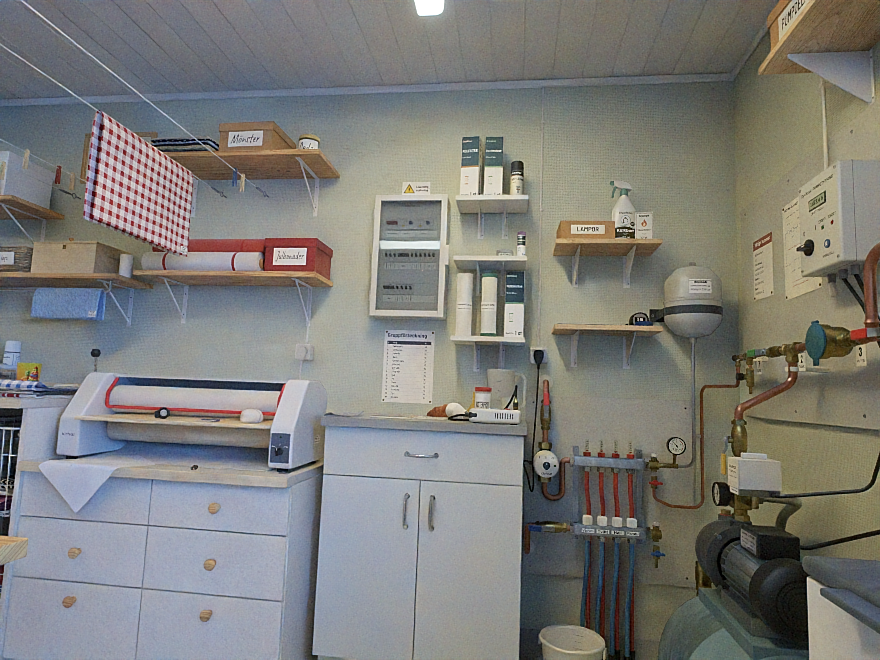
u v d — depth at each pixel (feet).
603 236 6.881
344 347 7.749
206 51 7.441
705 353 7.109
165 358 8.087
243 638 5.564
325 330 7.813
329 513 6.091
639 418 7.083
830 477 4.953
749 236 6.689
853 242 4.204
